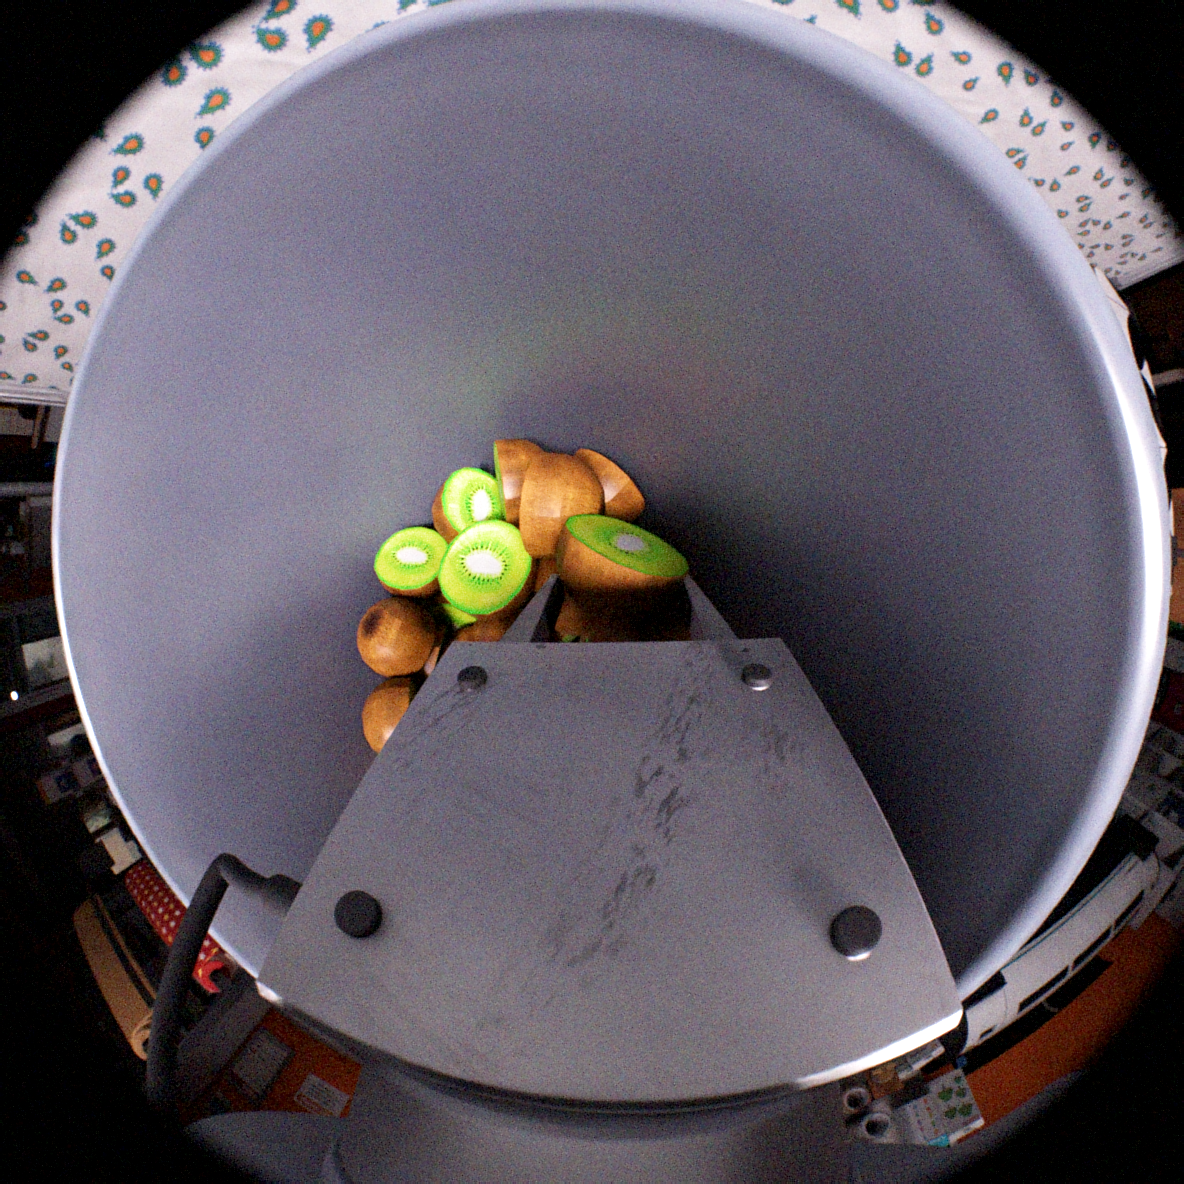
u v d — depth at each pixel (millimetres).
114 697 68
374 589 248
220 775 110
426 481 241
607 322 90
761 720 57
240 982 259
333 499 185
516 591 185
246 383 91
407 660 209
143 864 381
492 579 189
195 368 68
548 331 110
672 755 52
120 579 73
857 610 68
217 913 67
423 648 217
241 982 262
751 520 112
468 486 220
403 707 189
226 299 56
